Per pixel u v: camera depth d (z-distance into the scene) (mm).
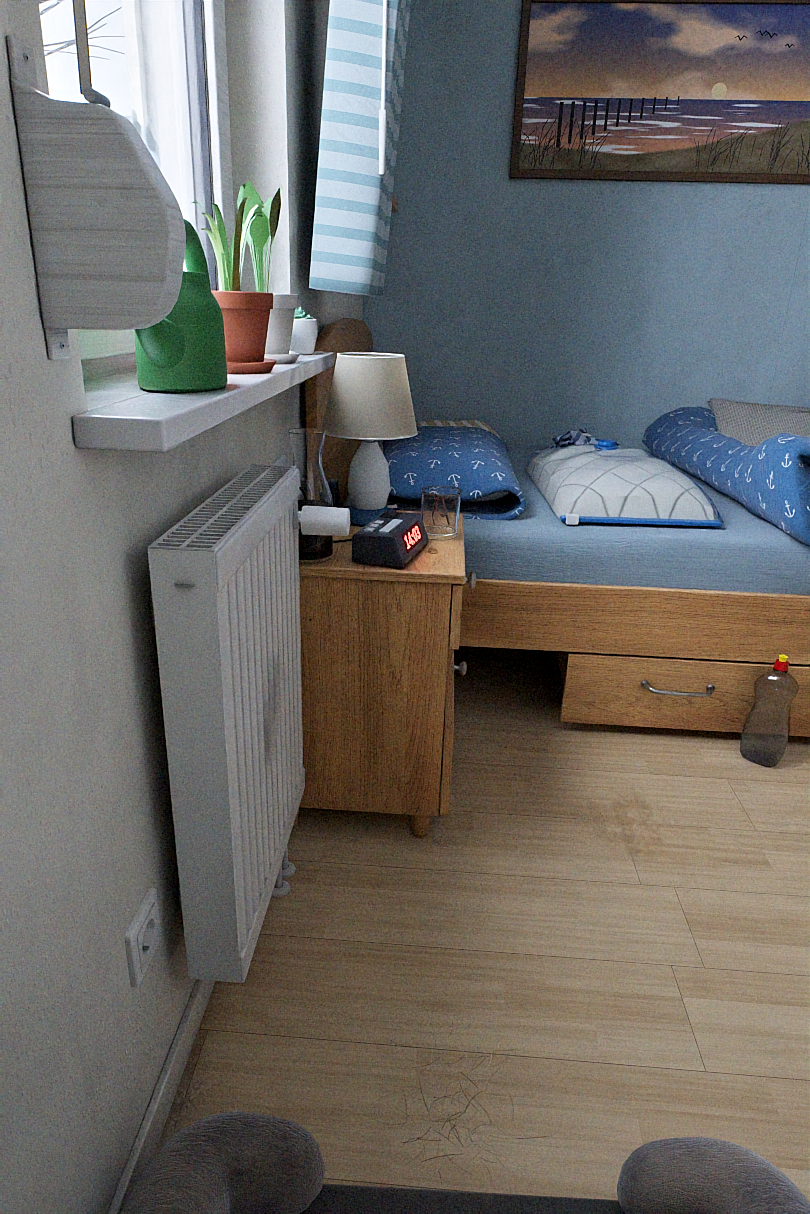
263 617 1016
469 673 2262
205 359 860
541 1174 961
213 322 864
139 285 606
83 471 709
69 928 729
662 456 2542
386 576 1333
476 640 1889
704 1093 1067
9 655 602
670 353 2793
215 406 821
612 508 1844
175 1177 800
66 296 613
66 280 608
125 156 573
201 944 988
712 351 2780
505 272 2733
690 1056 1119
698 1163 849
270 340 1260
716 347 2774
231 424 1186
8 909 620
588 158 2577
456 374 2872
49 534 654
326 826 1586
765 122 2505
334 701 1436
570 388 2861
